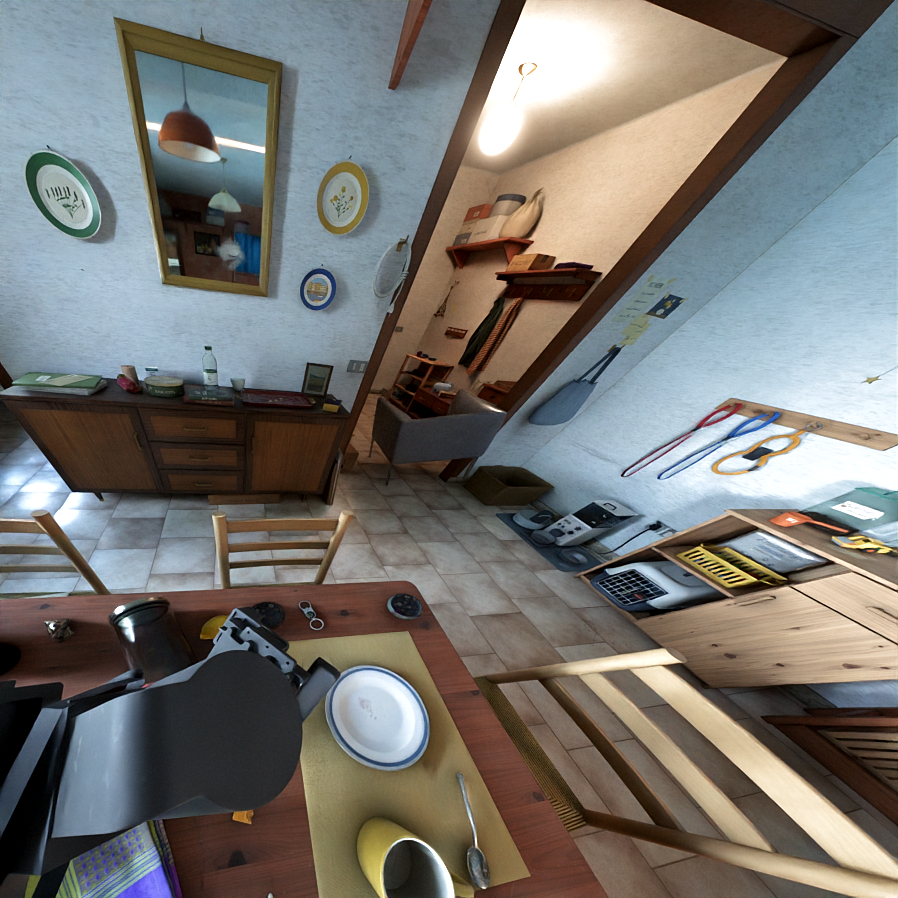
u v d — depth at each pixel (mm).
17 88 823
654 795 529
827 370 1216
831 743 1076
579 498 2103
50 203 1002
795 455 1290
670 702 519
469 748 463
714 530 1339
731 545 1377
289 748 101
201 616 596
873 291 1125
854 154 1109
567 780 975
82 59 797
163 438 1452
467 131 965
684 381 1601
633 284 1404
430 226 1153
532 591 1650
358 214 1098
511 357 2891
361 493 2303
